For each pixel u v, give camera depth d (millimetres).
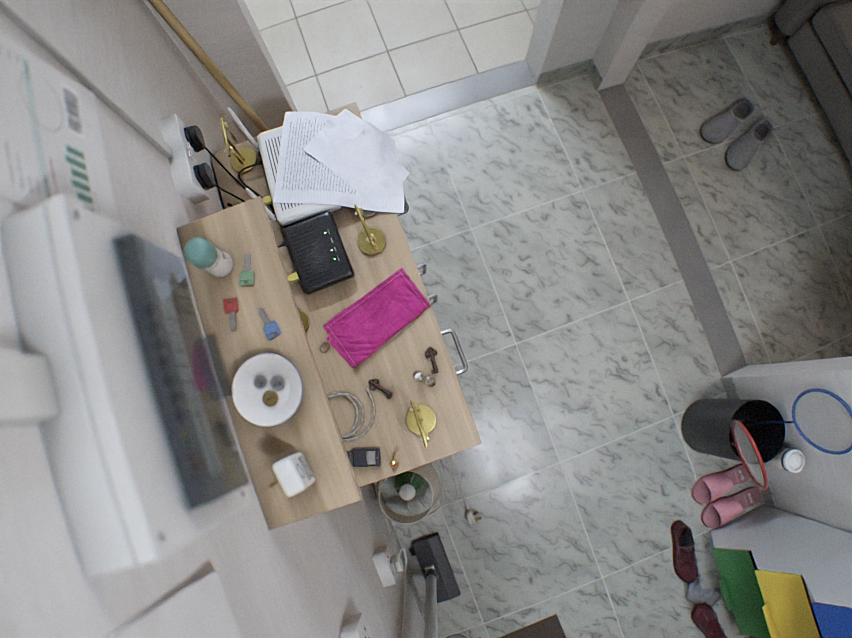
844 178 2131
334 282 1182
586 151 2148
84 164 623
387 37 2232
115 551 397
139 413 457
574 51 2020
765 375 1710
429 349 1180
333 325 1192
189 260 787
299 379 837
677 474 1956
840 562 1324
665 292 2060
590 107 2177
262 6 2264
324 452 844
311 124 1228
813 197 2117
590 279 2070
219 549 645
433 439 1157
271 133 1227
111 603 413
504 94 2187
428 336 1190
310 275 1179
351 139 1244
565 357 2026
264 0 2269
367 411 1167
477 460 1972
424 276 2075
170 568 523
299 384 837
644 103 2180
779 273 2069
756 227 2098
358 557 1305
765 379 1715
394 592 1543
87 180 621
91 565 395
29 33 573
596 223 2103
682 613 1875
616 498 1946
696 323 2041
